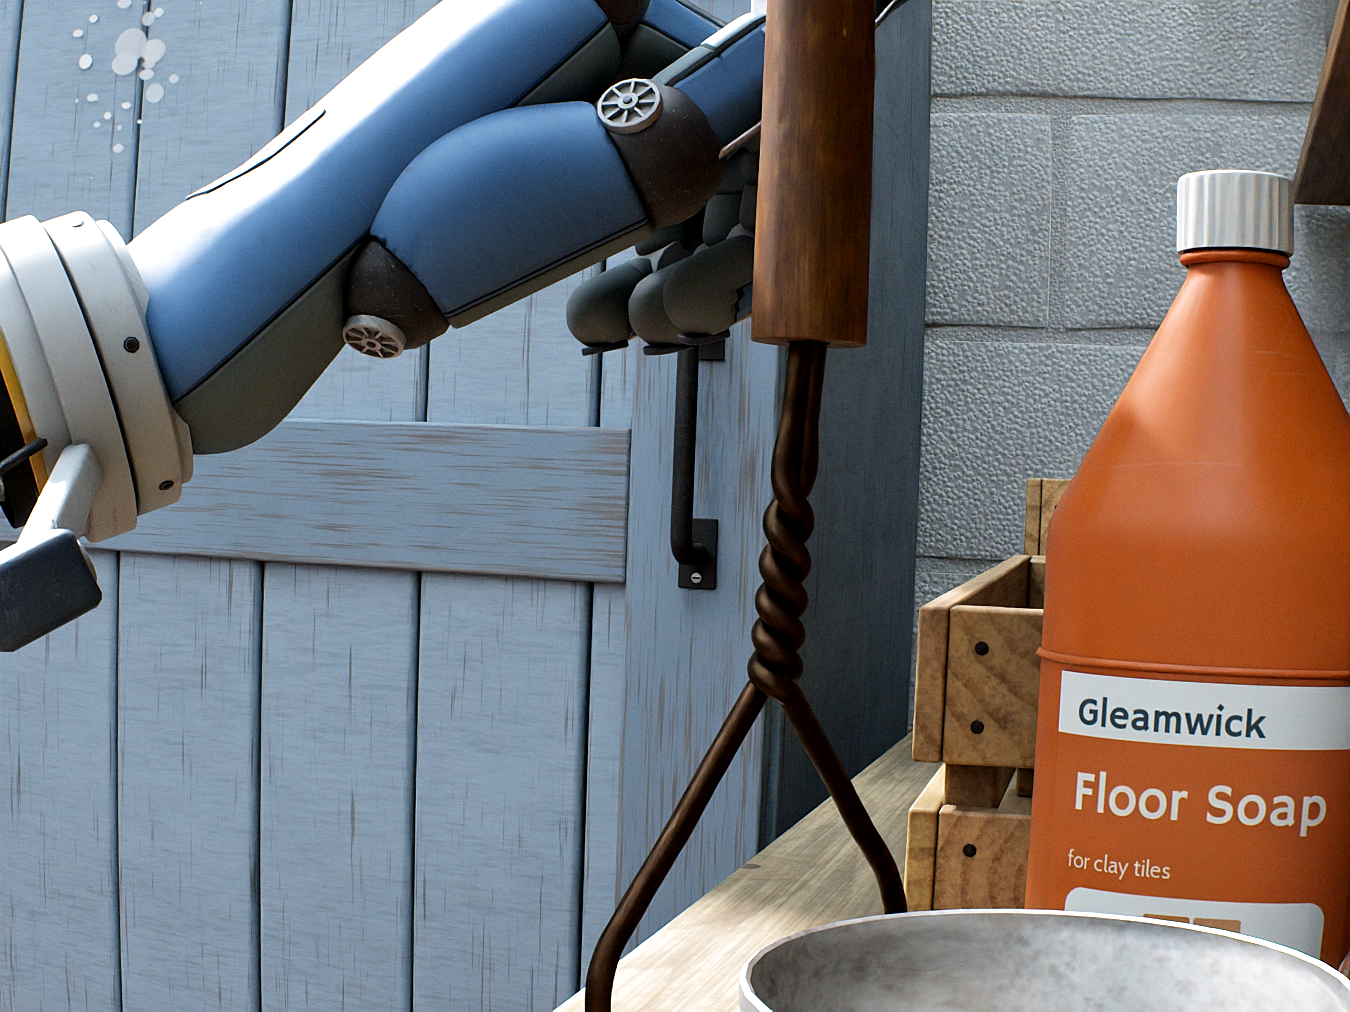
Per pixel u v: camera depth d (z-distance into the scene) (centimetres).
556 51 45.7
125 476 44.0
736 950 61.1
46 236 43.7
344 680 109.3
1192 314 44.7
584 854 106.0
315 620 109.8
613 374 104.3
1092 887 44.1
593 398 104.7
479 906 106.6
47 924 116.1
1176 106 143.4
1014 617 51.8
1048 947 23.9
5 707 116.9
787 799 106.2
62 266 43.1
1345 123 105.9
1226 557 42.7
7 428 42.9
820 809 88.3
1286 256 45.4
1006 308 147.2
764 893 69.9
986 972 23.9
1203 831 42.8
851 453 120.0
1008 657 51.9
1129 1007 23.5
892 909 43.6
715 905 67.6
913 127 139.6
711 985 56.6
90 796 114.8
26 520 45.3
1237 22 141.5
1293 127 140.3
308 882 110.1
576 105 45.4
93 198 114.7
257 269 43.9
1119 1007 23.5
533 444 104.8
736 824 101.3
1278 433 43.1
